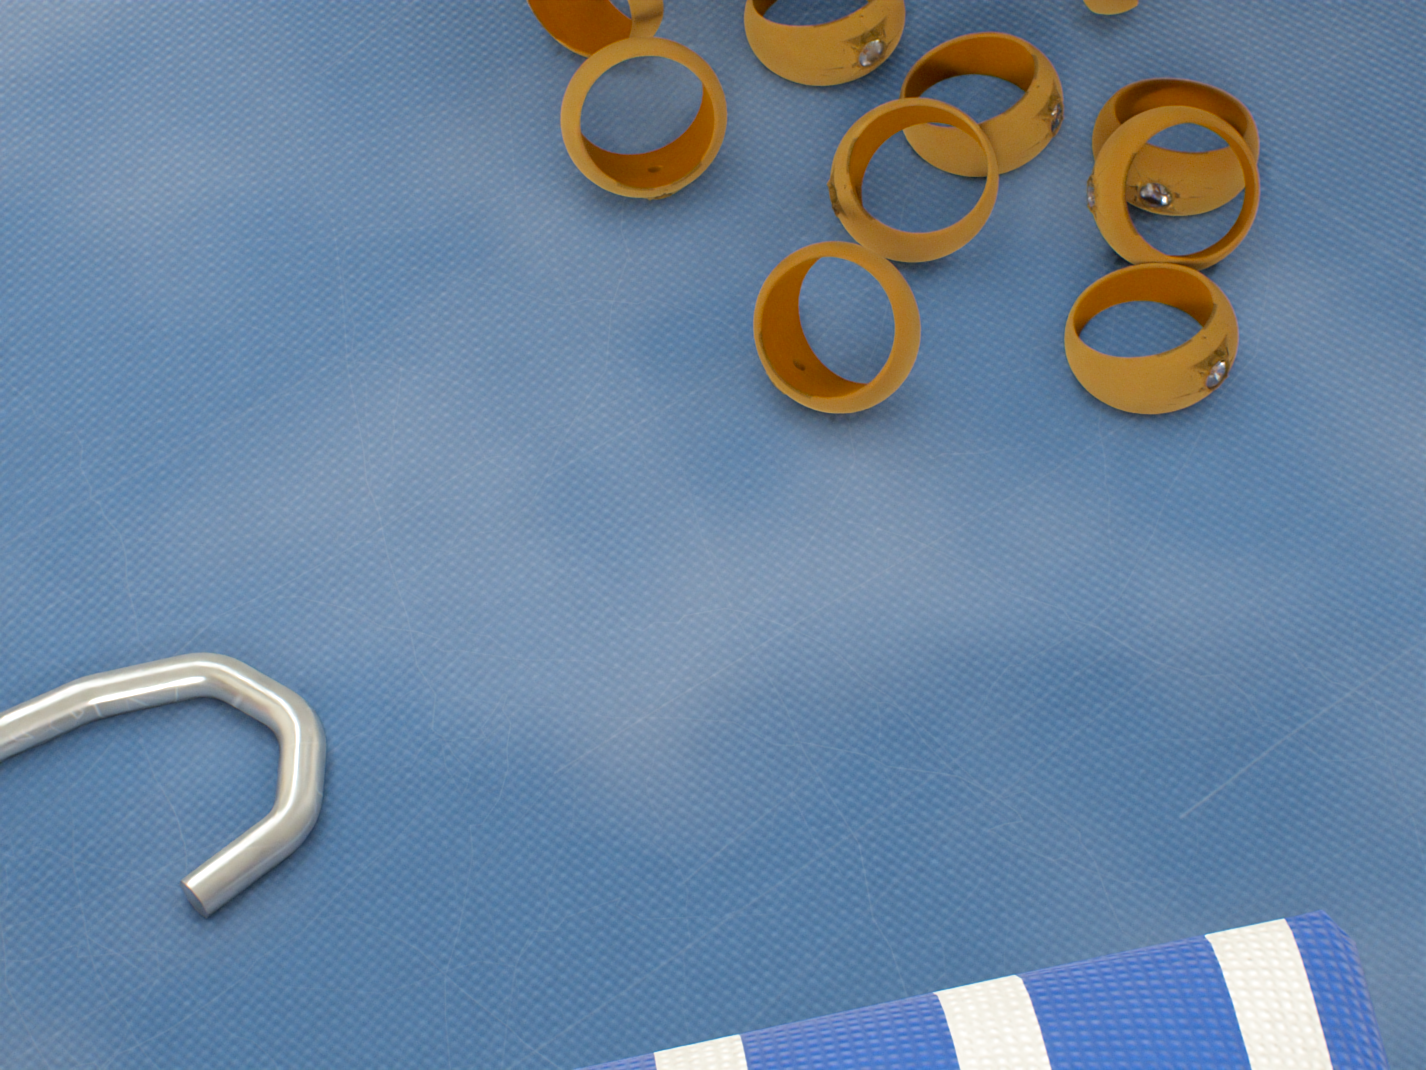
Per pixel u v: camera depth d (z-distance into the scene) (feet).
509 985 1.464
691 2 1.771
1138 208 1.689
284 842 1.487
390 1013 1.459
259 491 1.609
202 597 1.577
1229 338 1.605
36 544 1.596
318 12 1.774
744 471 1.608
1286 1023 1.230
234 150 1.724
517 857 1.498
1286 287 1.659
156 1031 1.457
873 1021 1.221
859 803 1.509
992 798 1.508
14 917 1.489
